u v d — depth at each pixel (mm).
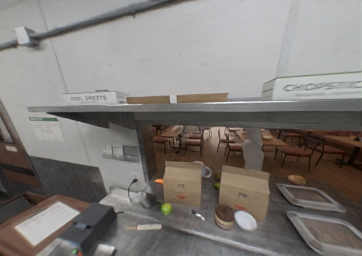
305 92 298
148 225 679
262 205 504
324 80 281
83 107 387
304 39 406
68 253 512
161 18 504
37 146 1097
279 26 413
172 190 612
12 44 766
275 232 488
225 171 588
